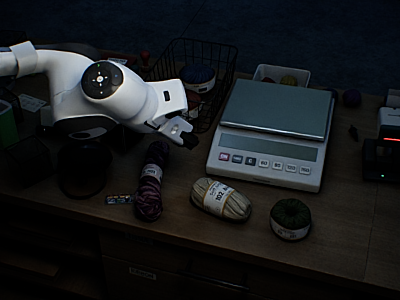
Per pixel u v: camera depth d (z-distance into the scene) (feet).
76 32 12.551
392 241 4.328
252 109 5.055
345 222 4.472
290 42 12.133
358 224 4.455
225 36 12.346
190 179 4.844
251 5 13.345
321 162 4.709
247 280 4.555
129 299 5.224
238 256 4.313
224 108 5.212
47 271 5.671
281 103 5.113
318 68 11.405
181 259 4.654
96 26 12.730
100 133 3.588
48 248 5.319
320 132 4.813
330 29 12.503
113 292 5.237
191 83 5.545
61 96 3.511
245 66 11.491
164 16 13.019
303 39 12.214
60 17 13.048
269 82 5.602
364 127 5.316
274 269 4.380
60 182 4.838
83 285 5.684
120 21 12.879
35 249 5.874
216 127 5.344
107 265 5.018
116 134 5.029
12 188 4.793
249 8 13.241
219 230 4.429
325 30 12.475
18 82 5.920
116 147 5.135
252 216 4.530
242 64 11.545
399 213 4.533
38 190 4.772
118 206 4.628
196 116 5.320
